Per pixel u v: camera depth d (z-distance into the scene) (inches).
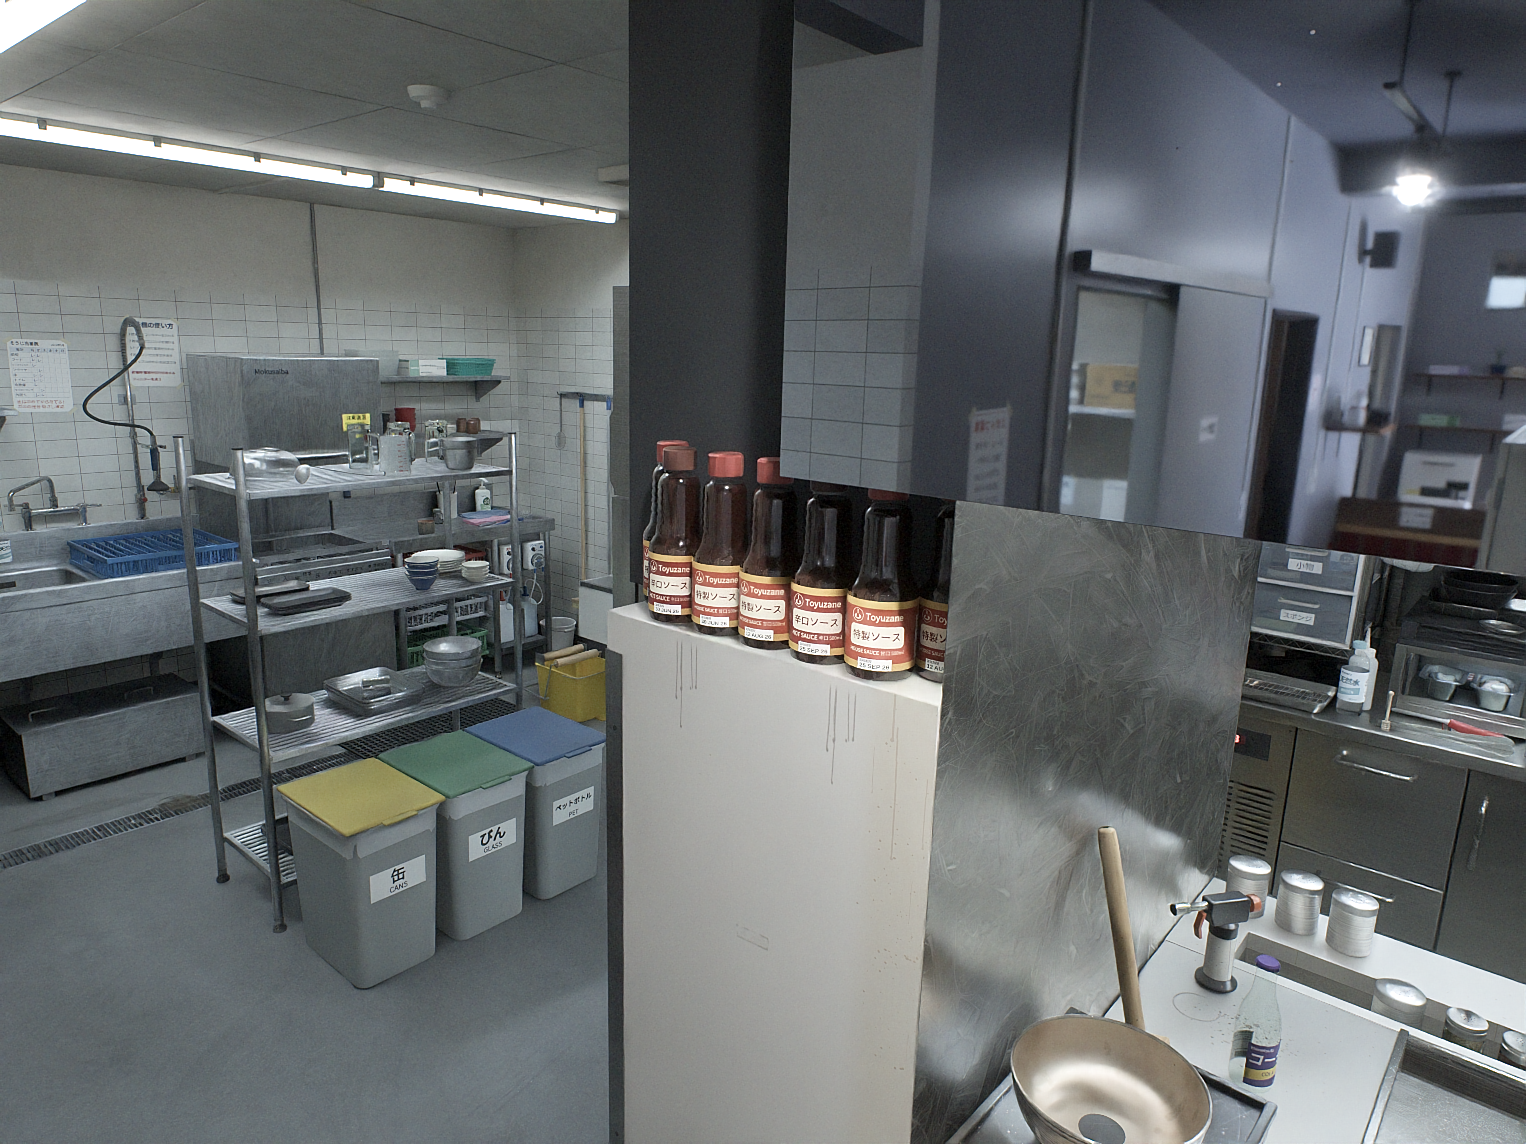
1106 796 52.06
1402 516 24.51
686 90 45.73
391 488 213.34
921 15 30.85
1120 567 48.06
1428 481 24.05
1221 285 26.41
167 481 179.64
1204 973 61.11
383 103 107.33
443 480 127.81
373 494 210.41
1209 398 27.03
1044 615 42.01
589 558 225.60
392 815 108.28
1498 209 22.42
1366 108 23.74
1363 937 63.92
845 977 41.17
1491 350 22.88
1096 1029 44.48
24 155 146.19
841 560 39.50
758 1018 45.06
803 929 42.34
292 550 194.91
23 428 162.01
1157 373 27.83
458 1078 97.75
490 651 212.21
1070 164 28.54
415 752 124.82
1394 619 123.59
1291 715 109.73
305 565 176.32
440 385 218.23
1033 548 40.06
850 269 33.96
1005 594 38.68
